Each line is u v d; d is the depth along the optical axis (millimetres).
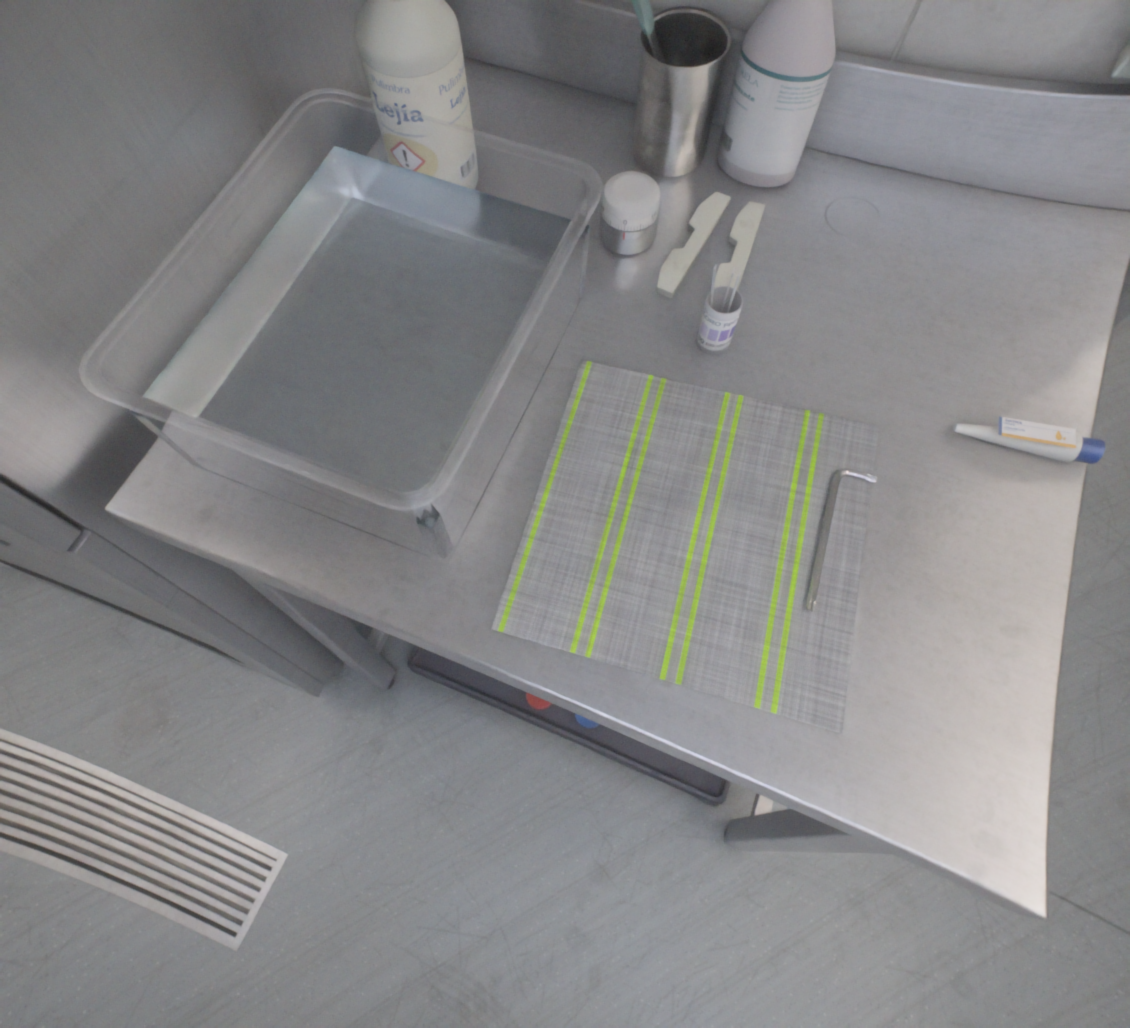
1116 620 1537
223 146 702
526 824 1384
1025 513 663
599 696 599
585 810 1392
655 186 761
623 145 872
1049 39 726
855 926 1312
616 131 882
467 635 622
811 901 1327
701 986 1277
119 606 1245
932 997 1276
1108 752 1432
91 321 633
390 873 1354
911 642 615
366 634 1543
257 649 1091
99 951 1324
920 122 793
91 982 1309
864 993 1275
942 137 798
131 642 1546
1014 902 539
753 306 768
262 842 1380
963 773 572
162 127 636
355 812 1398
